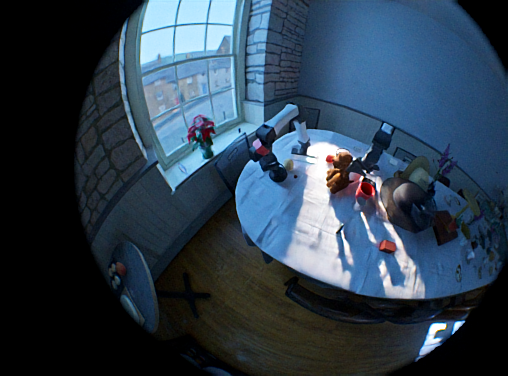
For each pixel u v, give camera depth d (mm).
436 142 1294
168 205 676
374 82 1401
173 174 826
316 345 333
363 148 1248
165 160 822
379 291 331
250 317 524
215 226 1139
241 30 828
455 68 500
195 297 478
